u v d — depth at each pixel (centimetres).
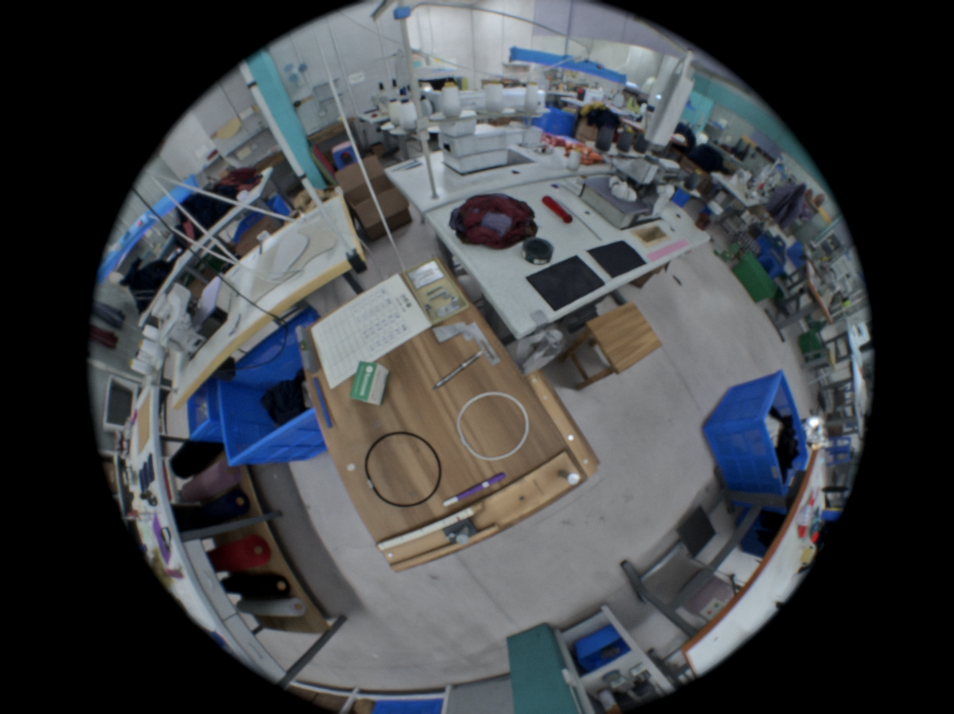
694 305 139.8
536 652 52.5
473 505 38.4
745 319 136.5
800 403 102.6
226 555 51.6
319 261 59.9
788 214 85.1
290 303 58.3
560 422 45.2
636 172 49.3
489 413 46.1
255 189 94.1
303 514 97.5
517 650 57.8
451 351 50.6
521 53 27.6
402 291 56.3
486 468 42.6
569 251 57.7
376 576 86.7
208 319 48.9
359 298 56.2
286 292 56.6
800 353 122.1
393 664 57.2
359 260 61.2
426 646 67.3
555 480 40.1
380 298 55.9
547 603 79.9
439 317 53.2
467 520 36.7
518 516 37.9
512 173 73.6
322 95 121.5
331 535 94.3
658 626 59.1
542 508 39.5
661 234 64.2
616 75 35.2
